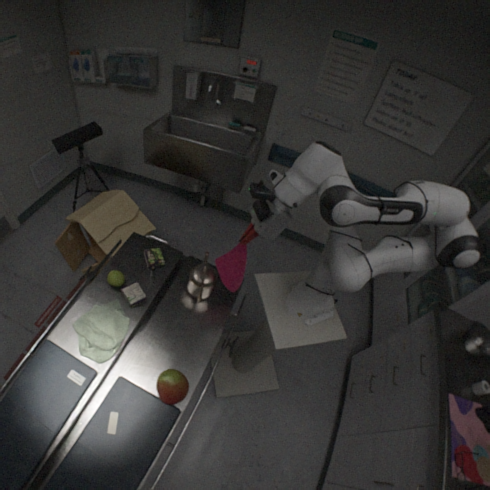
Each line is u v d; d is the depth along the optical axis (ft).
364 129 4.370
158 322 3.183
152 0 4.385
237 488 3.962
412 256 1.792
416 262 1.783
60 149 6.251
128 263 3.717
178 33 4.811
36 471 2.135
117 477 2.099
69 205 8.633
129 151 8.461
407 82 3.201
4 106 5.658
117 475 2.111
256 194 1.982
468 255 1.323
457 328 2.662
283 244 7.574
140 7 4.614
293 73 4.370
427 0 2.144
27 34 5.014
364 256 2.006
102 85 6.858
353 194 1.501
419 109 3.380
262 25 3.918
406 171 4.378
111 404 2.537
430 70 2.831
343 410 4.392
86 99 7.522
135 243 3.938
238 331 5.955
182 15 4.434
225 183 5.719
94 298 3.381
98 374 2.795
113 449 2.263
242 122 5.800
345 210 1.547
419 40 2.622
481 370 2.239
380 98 3.714
